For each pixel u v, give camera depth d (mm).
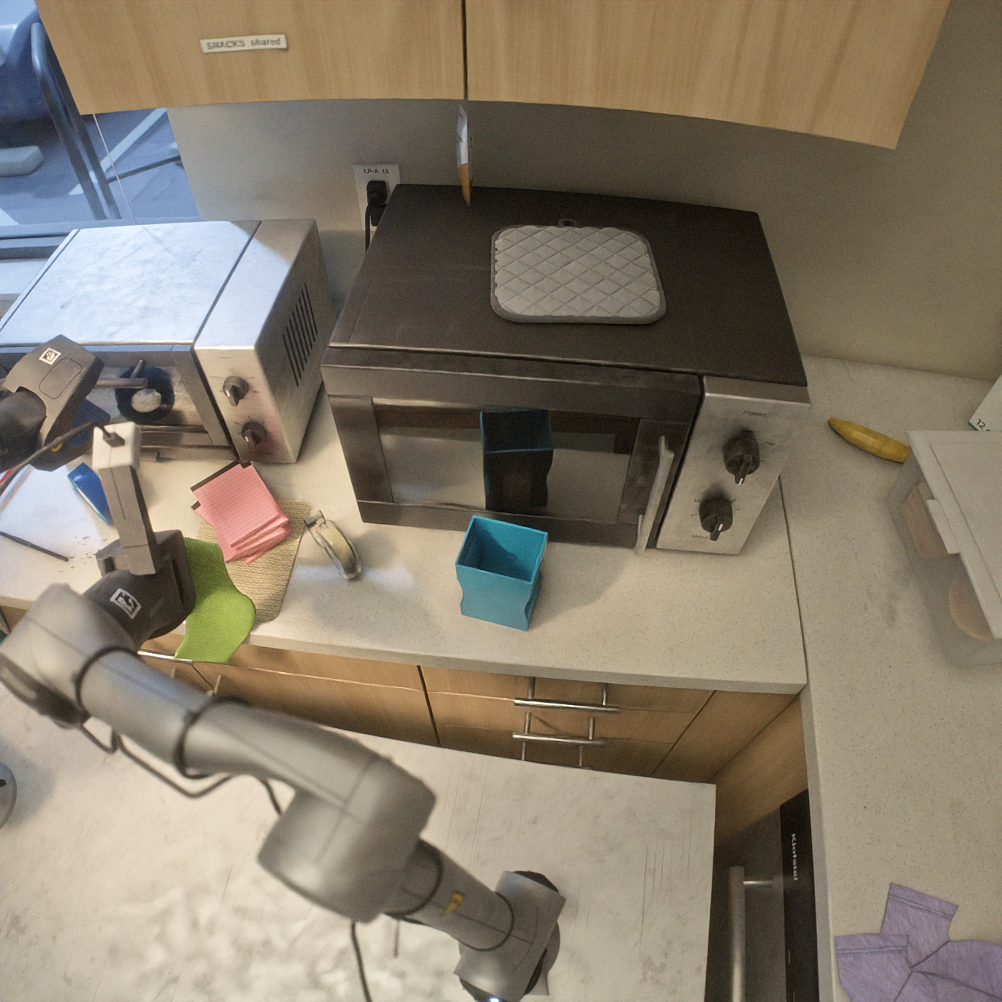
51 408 625
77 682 333
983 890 629
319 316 1009
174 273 875
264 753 293
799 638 820
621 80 536
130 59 541
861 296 1030
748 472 708
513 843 712
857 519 928
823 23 469
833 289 1028
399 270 767
